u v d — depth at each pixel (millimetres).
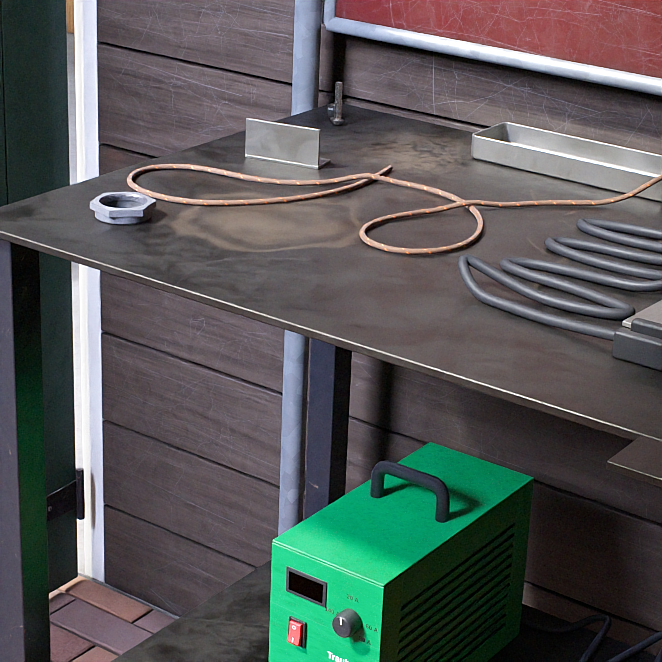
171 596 2378
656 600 1886
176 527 2330
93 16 2143
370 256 1404
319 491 1999
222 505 2262
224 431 2219
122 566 2423
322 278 1351
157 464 2316
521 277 1367
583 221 1484
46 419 2298
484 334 1253
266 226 1465
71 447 2359
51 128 2162
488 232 1474
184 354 2222
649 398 1157
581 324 1250
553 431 1903
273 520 2212
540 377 1183
